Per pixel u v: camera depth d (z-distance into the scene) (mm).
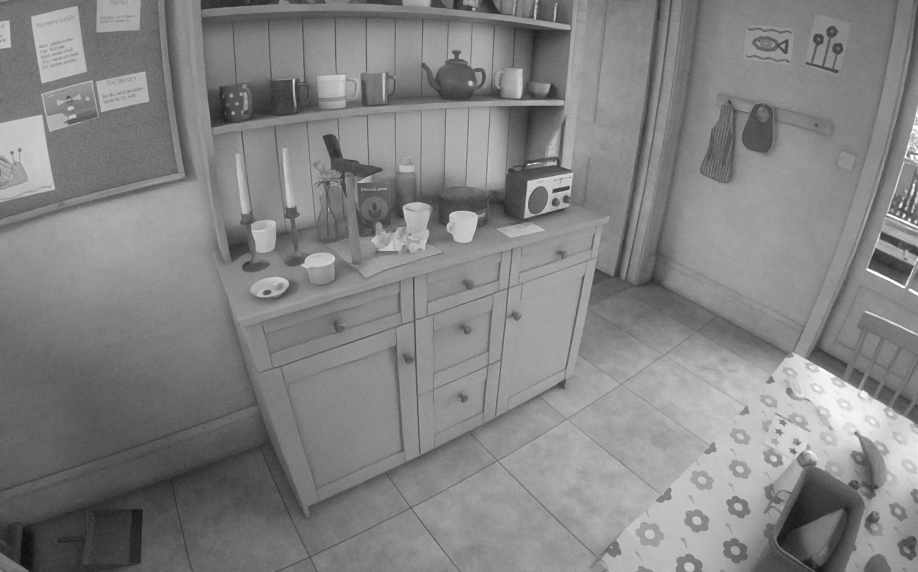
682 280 2912
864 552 570
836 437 832
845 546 476
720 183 2513
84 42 816
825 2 1639
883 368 2041
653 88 2482
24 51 722
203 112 931
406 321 1292
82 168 947
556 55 1576
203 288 1330
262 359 1054
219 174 1189
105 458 1289
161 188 1125
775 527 520
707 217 2654
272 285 1093
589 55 2712
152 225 1150
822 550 482
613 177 2890
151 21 902
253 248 1161
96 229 1044
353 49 1264
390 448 1503
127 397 1285
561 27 1455
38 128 825
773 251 2336
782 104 2042
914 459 737
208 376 1460
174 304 1286
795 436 847
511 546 1383
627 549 683
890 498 660
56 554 1071
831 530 507
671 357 2335
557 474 1660
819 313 2155
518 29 1577
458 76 1341
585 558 1337
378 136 1452
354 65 1290
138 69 939
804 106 1942
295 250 1217
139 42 908
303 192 1379
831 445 813
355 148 1422
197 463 1538
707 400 2028
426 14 1177
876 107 1622
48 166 881
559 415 1949
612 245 3055
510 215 1577
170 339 1320
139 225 1124
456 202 1423
